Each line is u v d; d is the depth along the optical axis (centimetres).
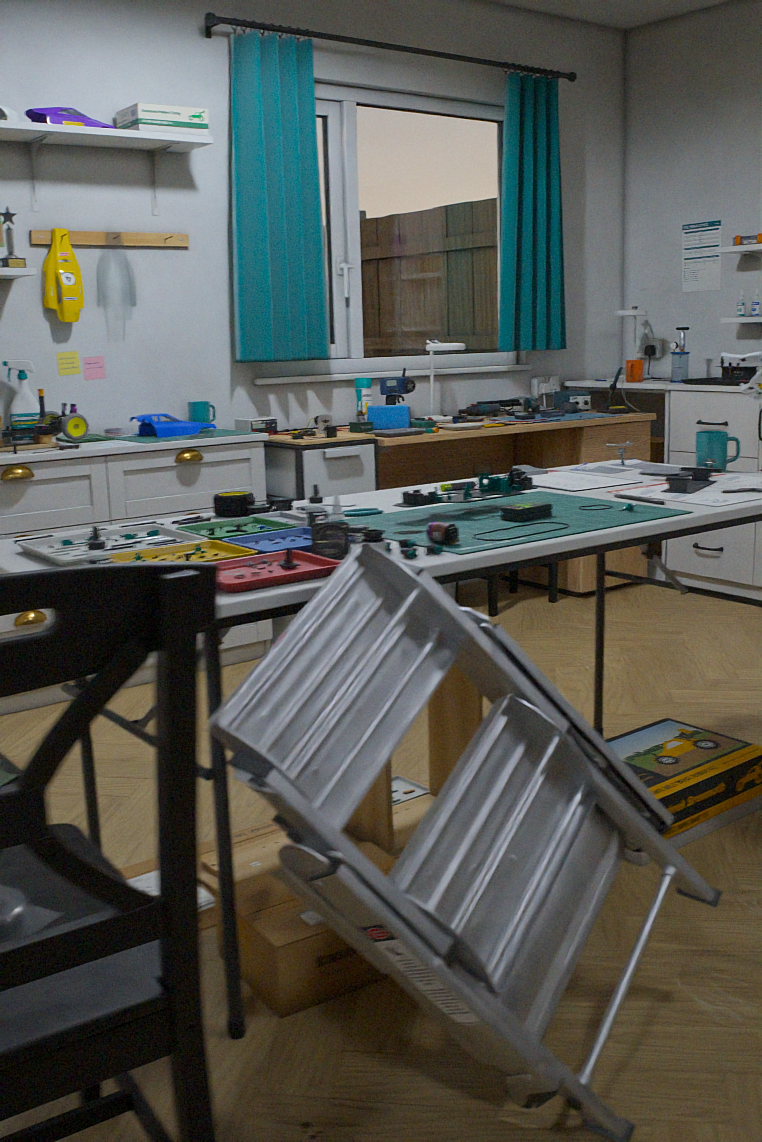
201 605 104.4
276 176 392.8
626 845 184.9
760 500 229.3
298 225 400.3
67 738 98.5
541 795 169.4
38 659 95.2
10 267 344.2
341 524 178.9
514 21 465.5
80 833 149.3
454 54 435.1
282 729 147.8
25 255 359.0
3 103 347.2
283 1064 170.2
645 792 175.3
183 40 379.7
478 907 155.1
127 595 98.7
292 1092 163.7
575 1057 169.9
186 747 105.0
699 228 490.0
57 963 103.9
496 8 458.8
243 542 193.9
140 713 334.4
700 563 465.0
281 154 390.1
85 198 367.9
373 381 449.9
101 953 106.4
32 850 99.6
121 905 107.0
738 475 266.0
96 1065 109.1
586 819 169.3
